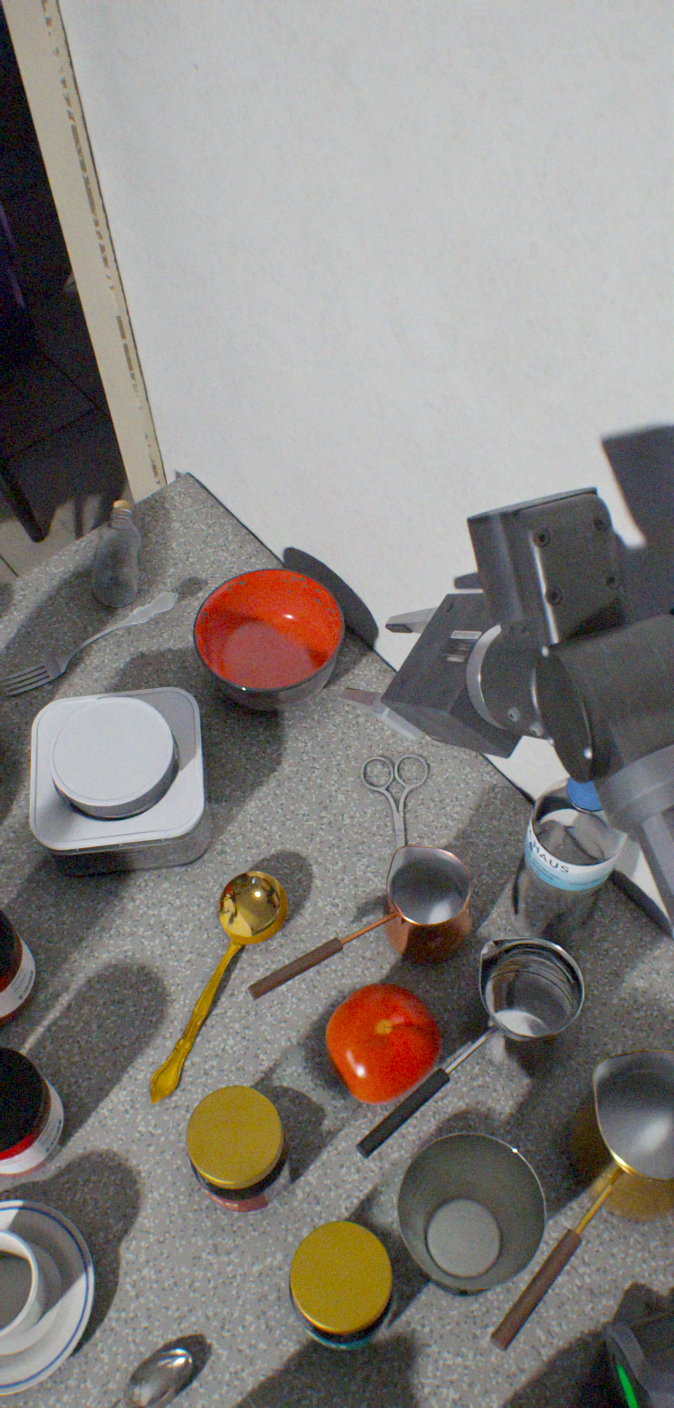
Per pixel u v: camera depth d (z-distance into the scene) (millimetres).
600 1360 764
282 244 792
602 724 461
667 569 663
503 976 898
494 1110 851
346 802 981
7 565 2282
